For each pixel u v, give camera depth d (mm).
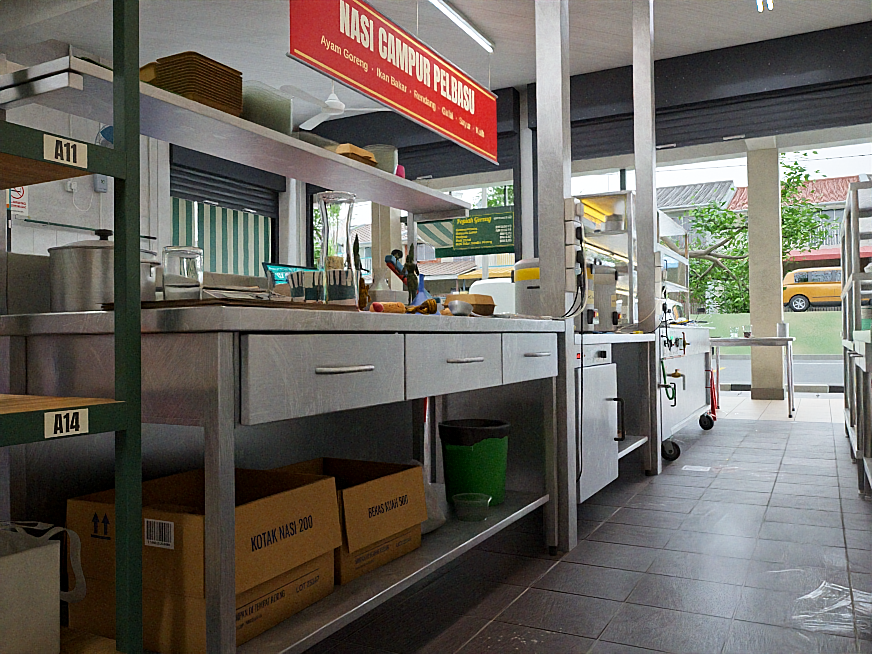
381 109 6551
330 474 2145
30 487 1528
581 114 7249
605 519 3153
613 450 3285
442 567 2523
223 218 11287
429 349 1770
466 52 6681
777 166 8668
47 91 1369
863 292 5255
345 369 1384
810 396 9080
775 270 8667
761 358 8728
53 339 1433
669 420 4468
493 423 2621
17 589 1095
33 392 1460
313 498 1564
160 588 1327
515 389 2954
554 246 2714
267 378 1251
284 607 1480
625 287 5622
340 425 2512
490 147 6691
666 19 6035
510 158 7733
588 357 3046
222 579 1178
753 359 8769
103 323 1282
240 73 1819
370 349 1538
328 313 1396
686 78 6786
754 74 6515
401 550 1905
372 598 1603
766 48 6471
